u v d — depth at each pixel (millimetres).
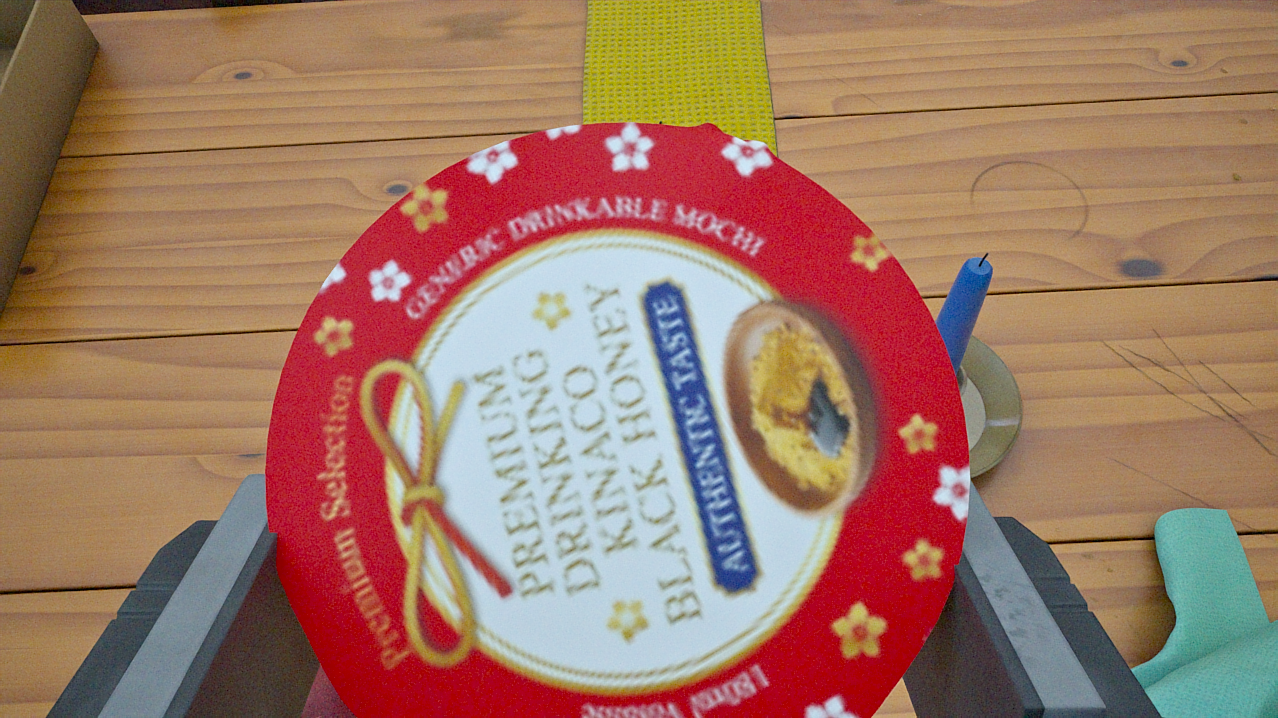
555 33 720
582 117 670
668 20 719
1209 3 709
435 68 704
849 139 648
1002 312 567
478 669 92
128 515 517
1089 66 678
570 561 93
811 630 92
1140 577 477
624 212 98
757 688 91
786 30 711
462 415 95
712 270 97
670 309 96
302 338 97
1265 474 504
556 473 94
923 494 93
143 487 526
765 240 97
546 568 93
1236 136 636
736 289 96
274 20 741
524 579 93
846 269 96
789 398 95
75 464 535
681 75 685
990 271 419
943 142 643
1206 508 495
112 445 541
